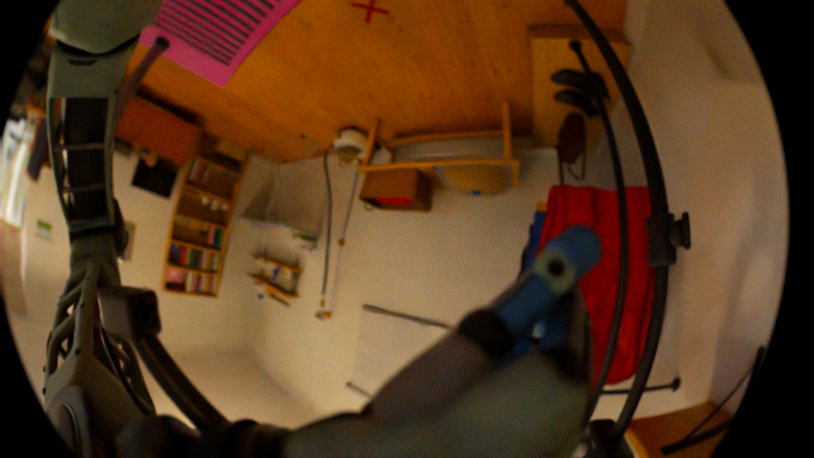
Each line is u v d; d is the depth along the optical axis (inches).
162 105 54.24
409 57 38.92
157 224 61.17
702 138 6.47
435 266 60.51
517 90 40.19
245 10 9.96
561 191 23.05
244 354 89.55
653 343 3.76
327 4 27.20
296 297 81.68
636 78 17.23
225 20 10.36
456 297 55.46
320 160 96.48
